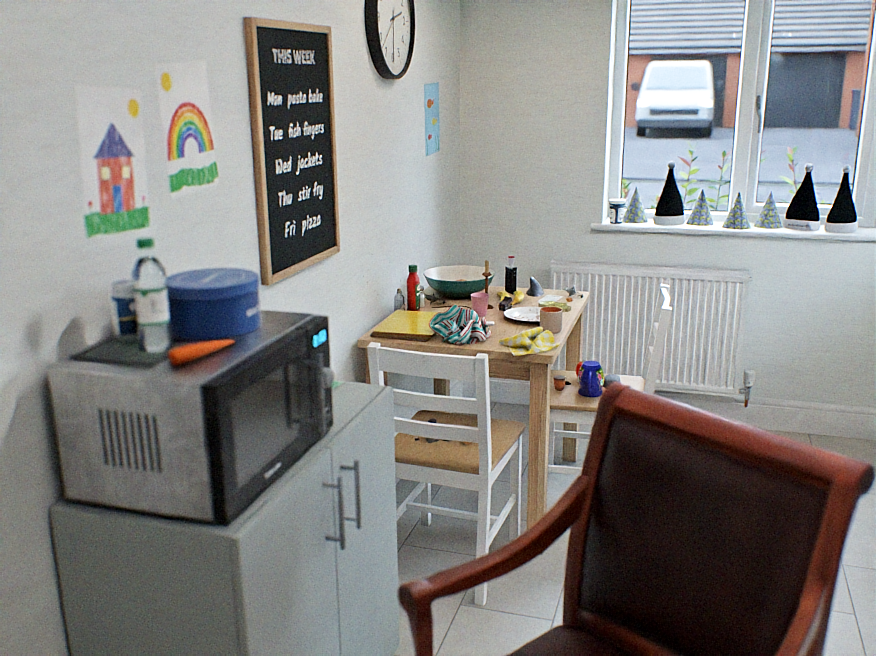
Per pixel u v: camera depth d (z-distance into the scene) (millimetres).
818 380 4017
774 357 4047
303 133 2546
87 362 1589
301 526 1768
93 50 1686
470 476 2721
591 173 4067
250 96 2259
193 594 1587
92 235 1722
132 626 1655
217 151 2139
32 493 1618
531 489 3016
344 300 2980
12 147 1509
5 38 1476
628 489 1751
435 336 3060
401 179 3445
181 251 2023
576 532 1865
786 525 1509
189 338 1723
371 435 2121
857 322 3898
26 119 1535
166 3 1898
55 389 1572
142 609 1635
